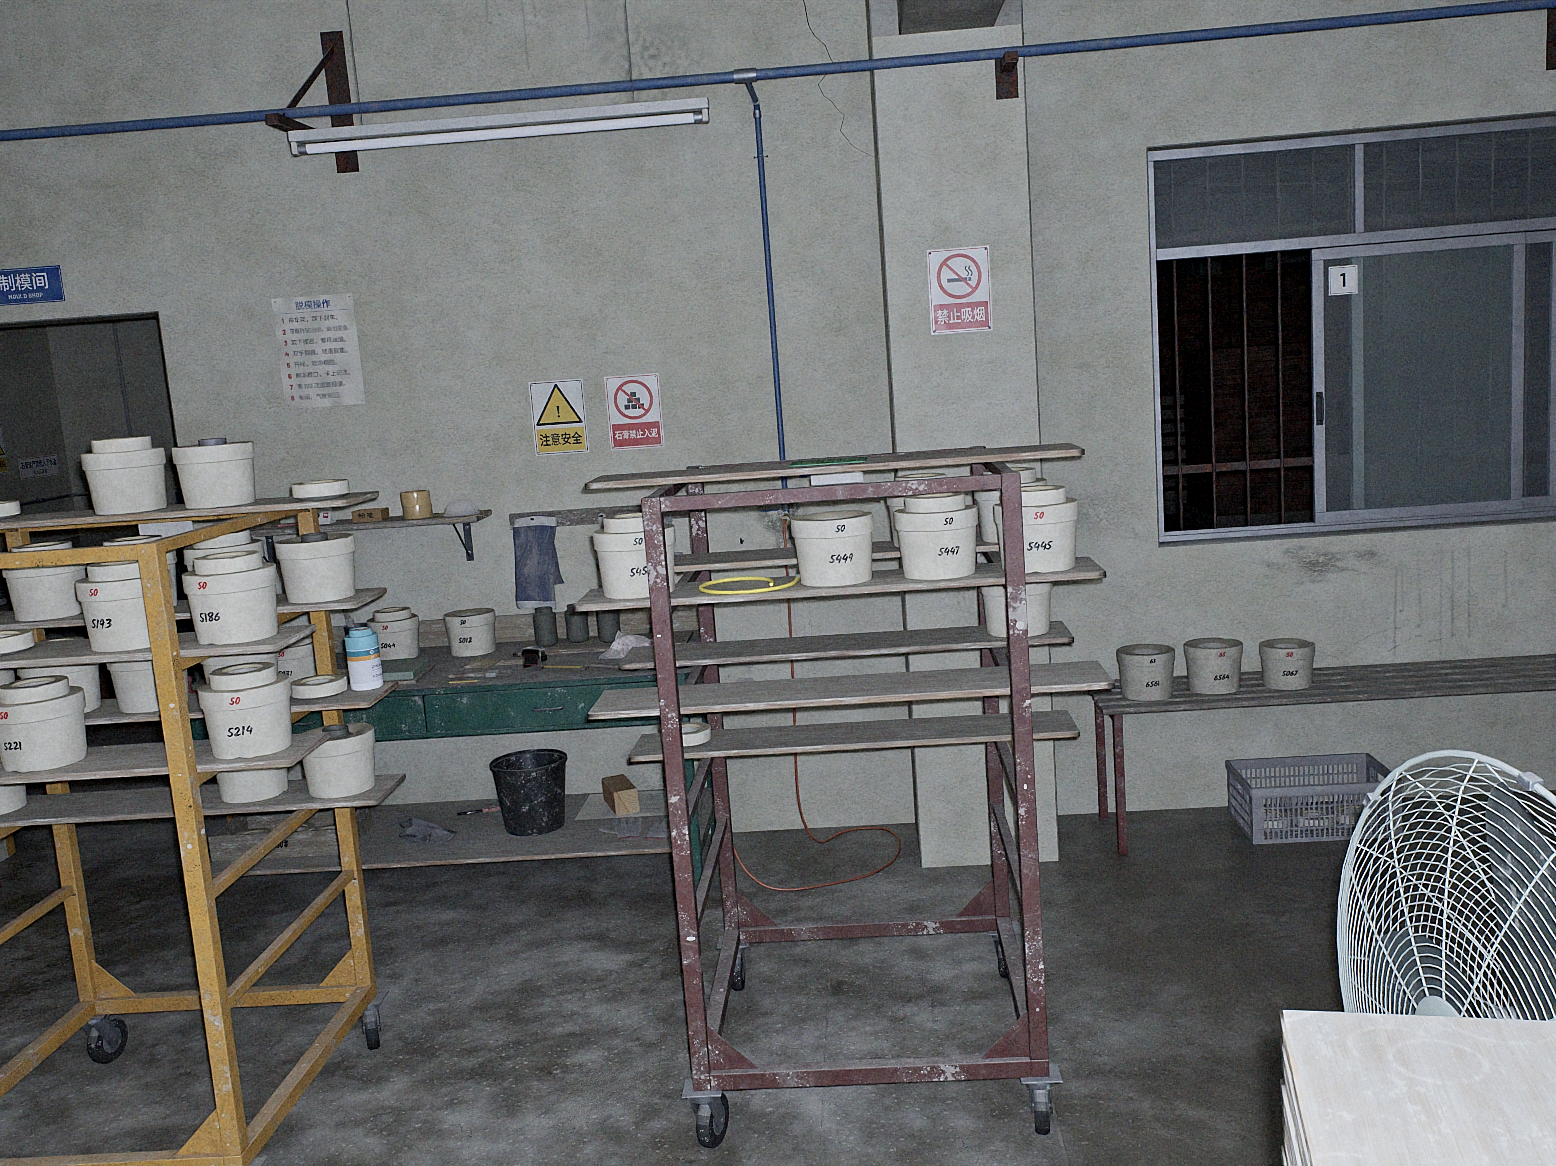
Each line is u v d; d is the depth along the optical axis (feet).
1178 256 16.844
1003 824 12.330
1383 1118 3.176
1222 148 16.626
